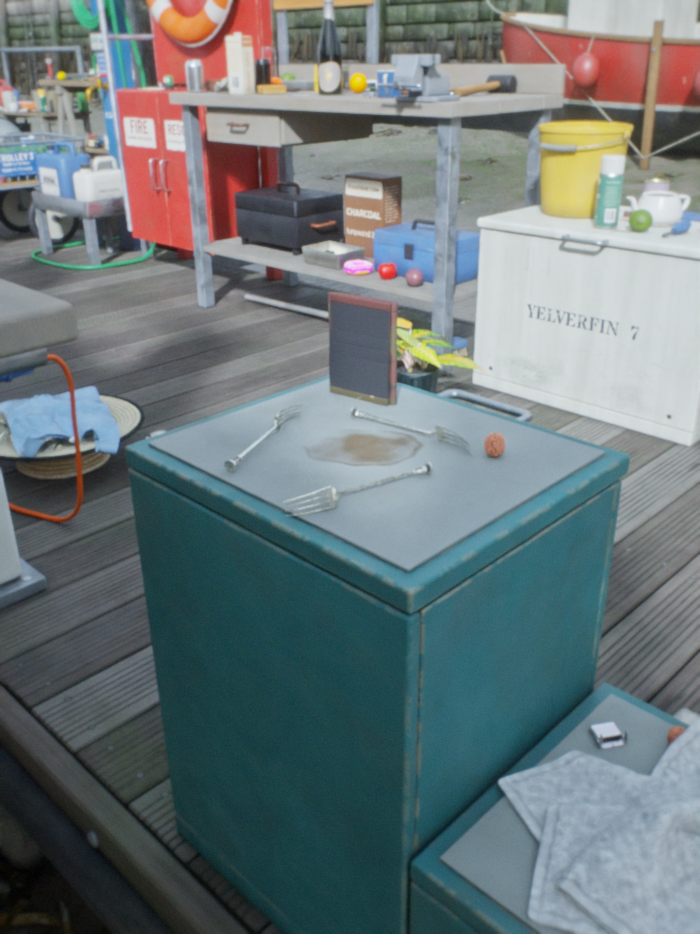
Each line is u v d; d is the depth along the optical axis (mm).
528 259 2538
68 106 7257
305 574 788
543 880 785
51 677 1524
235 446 943
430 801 824
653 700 1450
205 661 983
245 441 955
